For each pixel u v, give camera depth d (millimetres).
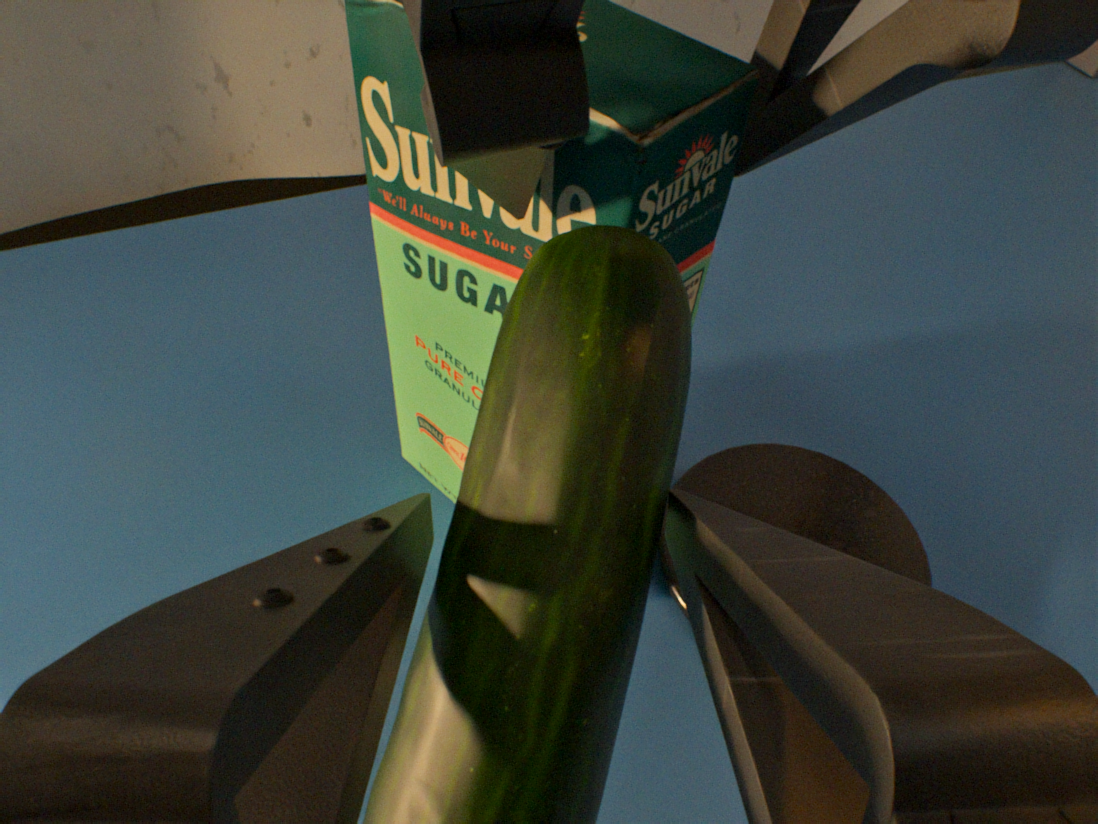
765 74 168
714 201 181
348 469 311
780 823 100
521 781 120
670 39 169
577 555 124
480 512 132
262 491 302
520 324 136
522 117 100
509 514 129
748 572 103
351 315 365
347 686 114
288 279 378
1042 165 482
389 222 224
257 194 557
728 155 173
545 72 98
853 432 338
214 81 386
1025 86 545
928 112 514
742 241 416
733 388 350
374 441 320
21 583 273
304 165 426
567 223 173
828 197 447
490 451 135
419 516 136
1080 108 530
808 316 382
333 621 96
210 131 402
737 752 112
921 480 323
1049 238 434
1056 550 306
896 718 69
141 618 86
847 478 309
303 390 335
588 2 178
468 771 121
